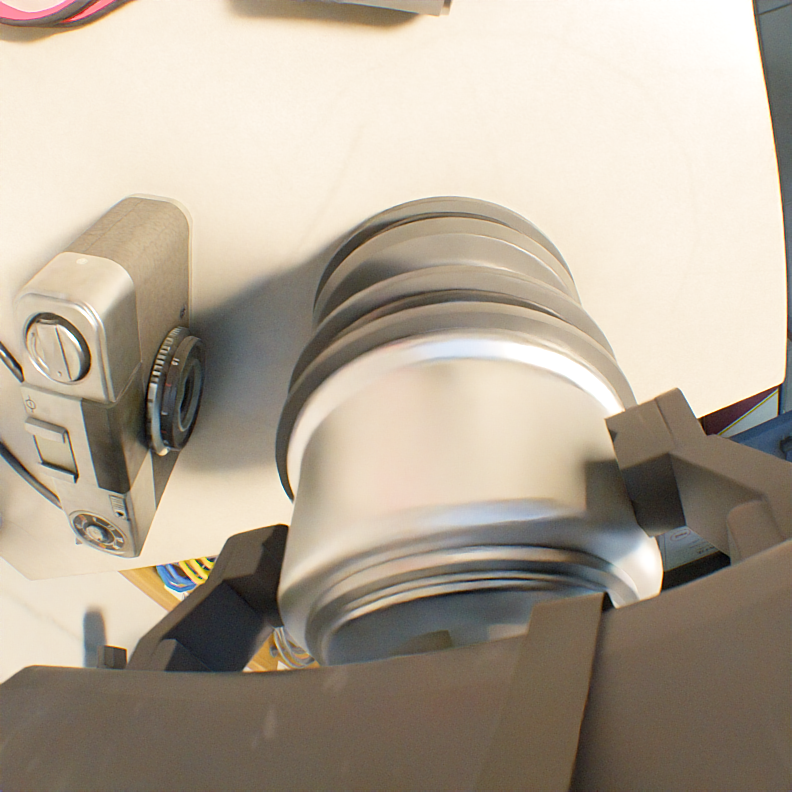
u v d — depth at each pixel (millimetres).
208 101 144
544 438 88
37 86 135
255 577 101
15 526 278
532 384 100
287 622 94
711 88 136
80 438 130
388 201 163
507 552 75
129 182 157
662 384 203
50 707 70
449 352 105
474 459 83
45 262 173
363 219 167
